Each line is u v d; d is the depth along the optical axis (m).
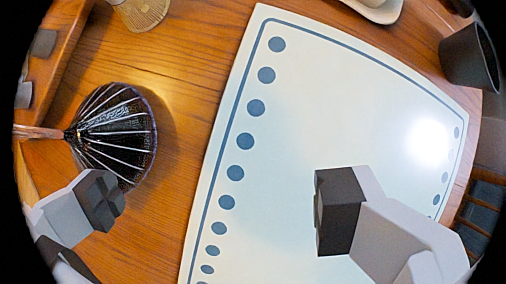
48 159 0.191
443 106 0.184
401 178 0.192
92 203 0.054
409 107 0.184
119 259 0.207
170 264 0.206
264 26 0.175
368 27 0.180
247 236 0.197
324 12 0.178
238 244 0.198
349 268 0.204
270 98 0.183
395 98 0.183
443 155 0.191
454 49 0.144
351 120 0.185
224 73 0.185
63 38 0.136
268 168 0.189
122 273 0.210
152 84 0.185
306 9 0.178
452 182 0.195
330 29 0.176
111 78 0.183
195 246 0.198
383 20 0.164
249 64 0.179
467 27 0.108
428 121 0.186
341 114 0.185
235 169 0.189
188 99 0.187
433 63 0.183
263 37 0.176
